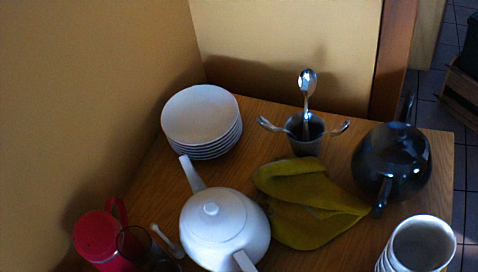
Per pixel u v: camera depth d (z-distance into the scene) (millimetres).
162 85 644
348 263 440
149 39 586
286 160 558
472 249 1269
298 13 643
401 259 344
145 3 559
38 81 345
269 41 701
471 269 1186
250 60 746
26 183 313
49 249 332
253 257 393
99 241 344
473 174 1608
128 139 548
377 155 478
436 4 1967
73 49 406
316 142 560
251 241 390
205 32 734
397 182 464
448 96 1904
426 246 353
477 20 1578
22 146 313
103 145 482
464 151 1734
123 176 534
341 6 611
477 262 1209
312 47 681
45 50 354
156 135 636
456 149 1750
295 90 764
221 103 634
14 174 293
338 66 692
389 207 516
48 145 362
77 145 421
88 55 438
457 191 1538
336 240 473
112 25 484
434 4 1971
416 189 476
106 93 486
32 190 322
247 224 397
